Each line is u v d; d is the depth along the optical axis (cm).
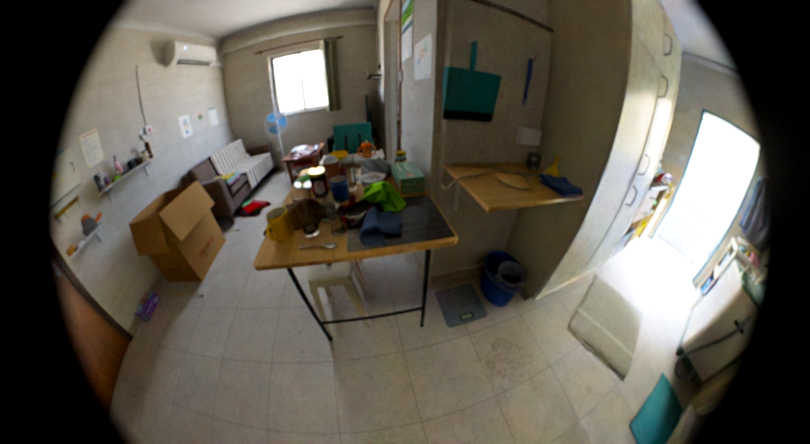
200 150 183.6
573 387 68.6
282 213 64.8
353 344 101.3
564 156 81.2
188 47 94.9
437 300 125.4
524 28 57.0
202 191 129.3
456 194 99.7
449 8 51.5
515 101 78.4
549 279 100.6
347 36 234.7
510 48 62.8
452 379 85.5
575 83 61.8
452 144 85.5
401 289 135.3
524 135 85.5
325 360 91.4
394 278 143.2
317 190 83.5
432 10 57.1
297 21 195.5
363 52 257.5
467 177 77.6
